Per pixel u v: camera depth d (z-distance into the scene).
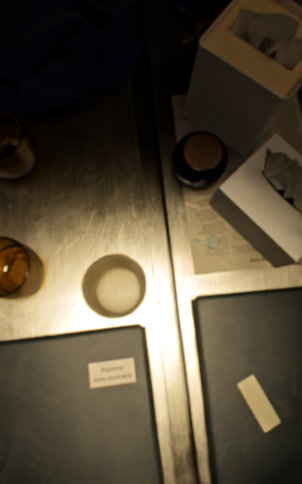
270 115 0.456
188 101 0.542
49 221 0.543
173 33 0.613
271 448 0.470
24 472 0.455
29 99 0.559
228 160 0.570
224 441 0.470
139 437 0.468
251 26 0.432
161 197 0.620
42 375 0.479
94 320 0.516
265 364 0.490
